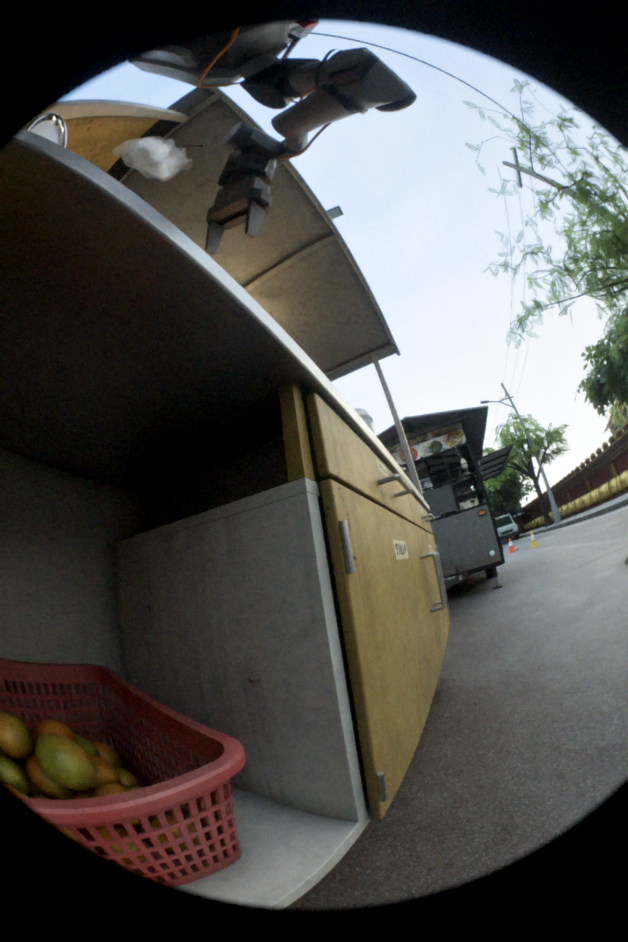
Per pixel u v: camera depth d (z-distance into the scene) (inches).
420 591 20.51
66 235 3.54
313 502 10.16
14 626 7.73
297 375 11.86
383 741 7.02
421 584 21.74
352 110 5.58
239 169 9.47
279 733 7.29
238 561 10.71
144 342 8.41
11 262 2.93
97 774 2.87
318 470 11.07
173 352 9.26
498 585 98.13
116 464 16.16
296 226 33.85
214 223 12.28
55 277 4.54
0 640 6.16
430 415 120.92
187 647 10.87
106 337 7.58
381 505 17.30
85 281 5.28
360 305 51.21
